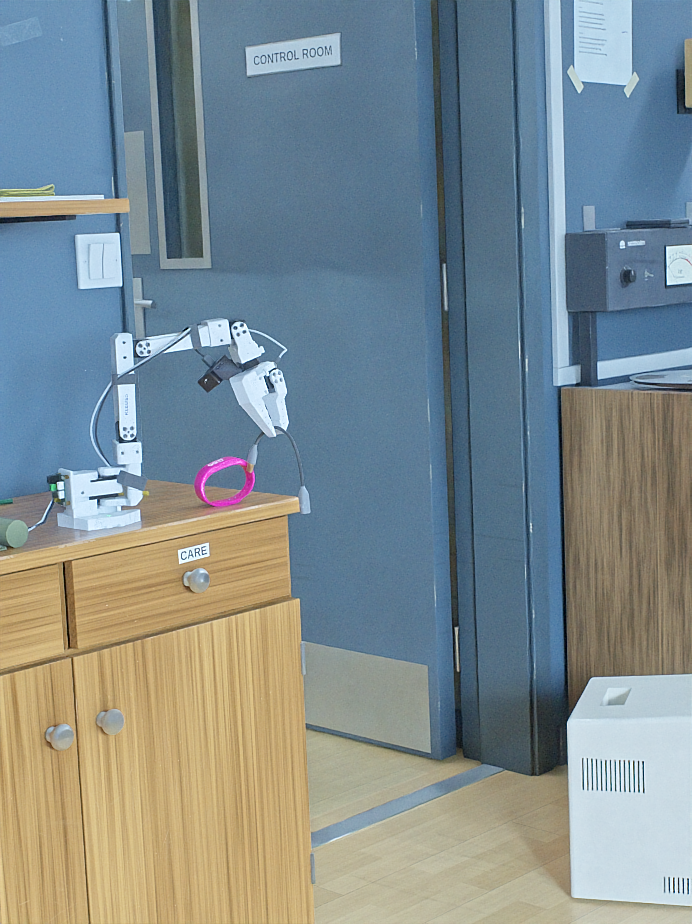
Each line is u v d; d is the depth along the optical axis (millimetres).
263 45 3861
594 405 3559
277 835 2532
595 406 3558
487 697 3727
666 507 3468
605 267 3524
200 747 2409
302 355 3909
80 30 2685
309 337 3886
